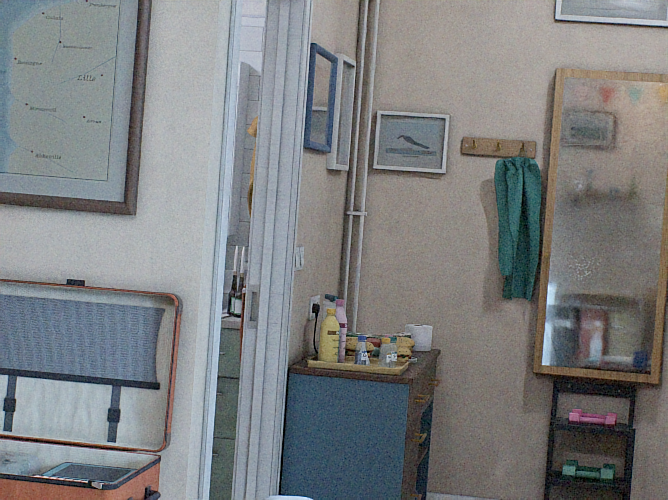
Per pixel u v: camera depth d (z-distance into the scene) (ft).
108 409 12.500
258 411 16.174
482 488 19.768
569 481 18.612
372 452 16.346
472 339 19.729
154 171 12.529
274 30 16.052
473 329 19.722
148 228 12.554
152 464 11.908
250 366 16.214
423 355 18.608
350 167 19.936
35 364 12.623
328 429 16.422
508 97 19.548
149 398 12.462
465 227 19.698
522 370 19.629
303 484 16.489
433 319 19.809
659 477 19.369
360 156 19.908
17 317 12.671
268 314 16.161
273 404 16.183
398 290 19.877
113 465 12.299
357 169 19.921
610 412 19.104
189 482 12.662
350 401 16.370
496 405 19.702
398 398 16.278
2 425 12.660
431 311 19.810
